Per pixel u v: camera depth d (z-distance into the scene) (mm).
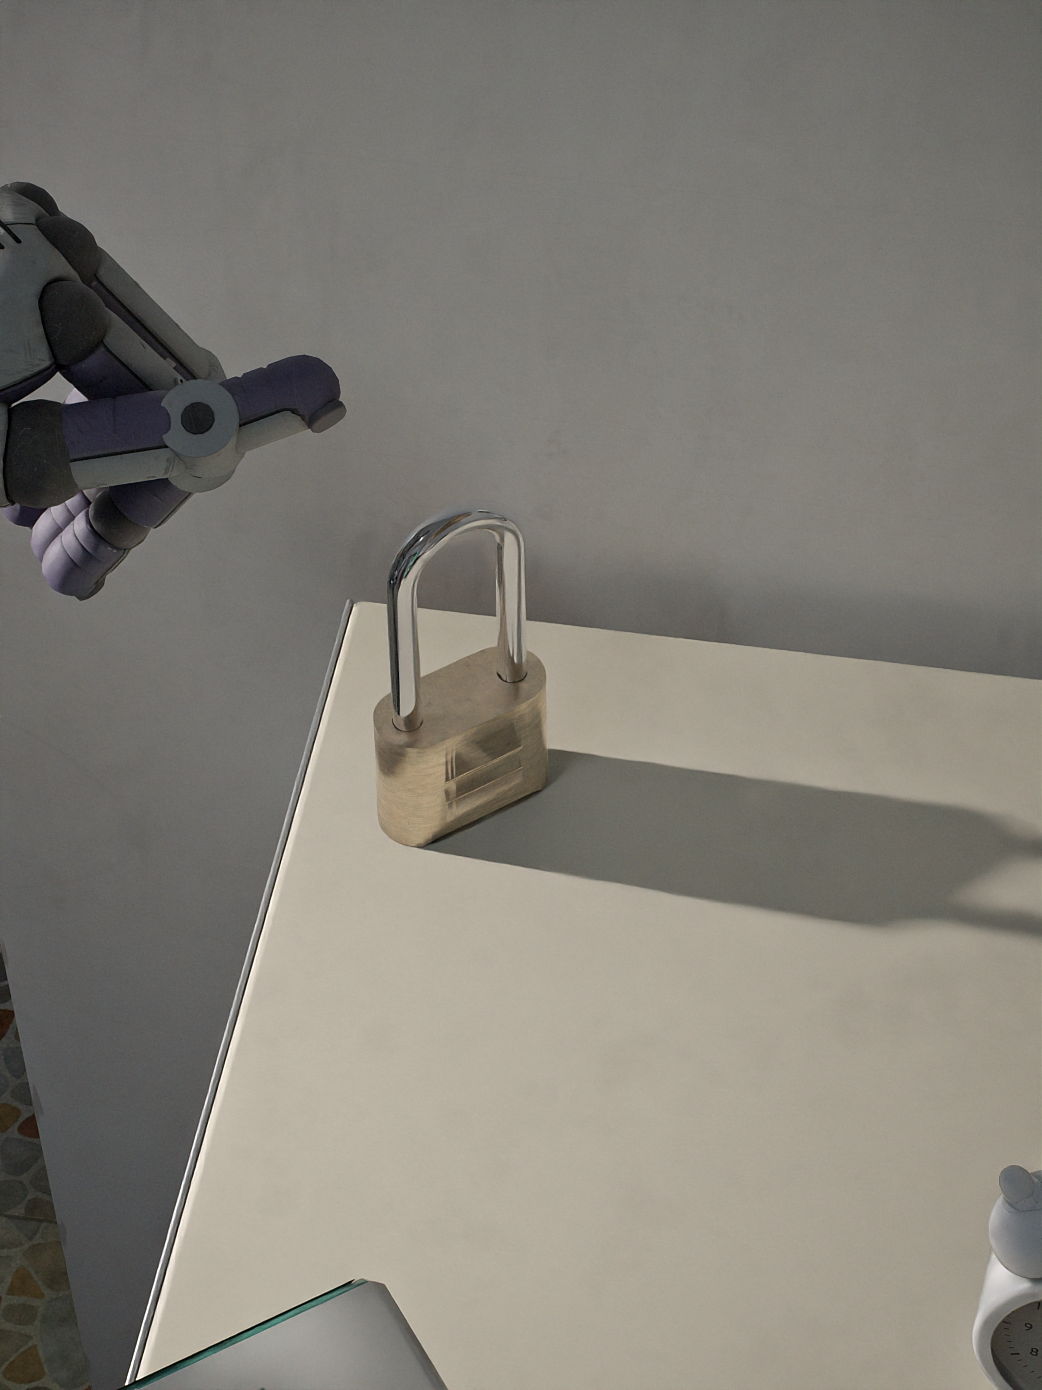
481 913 860
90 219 877
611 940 854
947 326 855
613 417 899
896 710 909
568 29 805
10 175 870
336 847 876
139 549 970
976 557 916
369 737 903
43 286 731
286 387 732
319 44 821
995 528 906
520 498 928
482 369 894
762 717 907
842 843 876
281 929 857
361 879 868
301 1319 566
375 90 829
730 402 888
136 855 1080
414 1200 799
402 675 834
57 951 1128
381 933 856
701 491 914
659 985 844
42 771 1056
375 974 847
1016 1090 821
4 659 1017
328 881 868
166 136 851
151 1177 1225
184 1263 787
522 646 853
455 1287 782
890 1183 802
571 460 914
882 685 915
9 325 724
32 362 728
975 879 867
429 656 924
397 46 818
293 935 855
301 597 974
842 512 911
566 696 913
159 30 826
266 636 989
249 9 817
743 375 880
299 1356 561
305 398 733
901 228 834
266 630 987
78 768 1051
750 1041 831
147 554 971
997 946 852
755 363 876
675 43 803
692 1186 802
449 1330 774
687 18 797
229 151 852
